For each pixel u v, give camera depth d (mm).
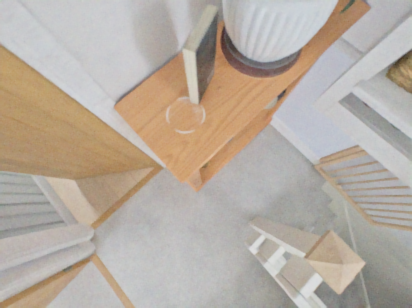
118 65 528
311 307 627
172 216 1558
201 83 527
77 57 434
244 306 1410
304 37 462
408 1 616
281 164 1637
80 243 1415
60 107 576
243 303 1415
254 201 1574
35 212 1286
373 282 2532
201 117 593
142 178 1629
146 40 532
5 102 517
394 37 463
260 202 1571
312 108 1223
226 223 1540
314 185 1594
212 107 600
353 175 1273
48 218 1339
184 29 604
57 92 508
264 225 1210
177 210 1567
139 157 1269
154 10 482
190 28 619
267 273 1456
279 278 770
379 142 684
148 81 624
